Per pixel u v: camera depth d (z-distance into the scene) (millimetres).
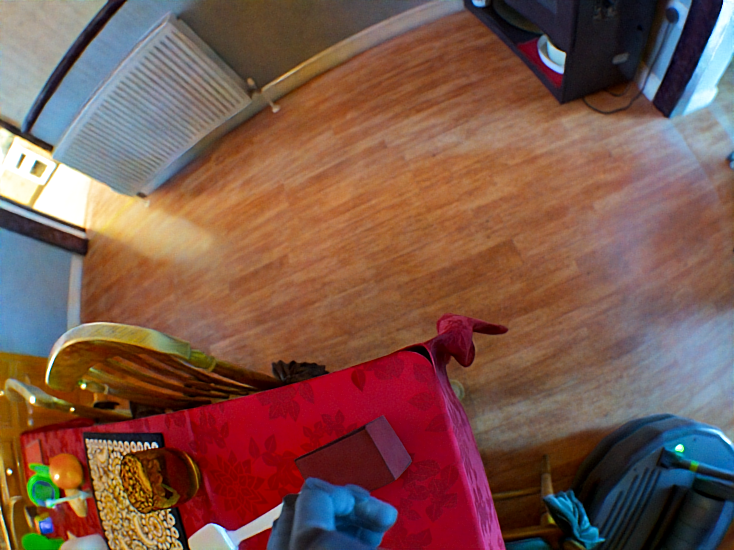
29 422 1075
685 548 269
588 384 760
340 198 1255
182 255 1576
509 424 829
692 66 517
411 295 1053
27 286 1655
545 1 646
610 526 446
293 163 1405
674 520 345
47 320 1746
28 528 592
